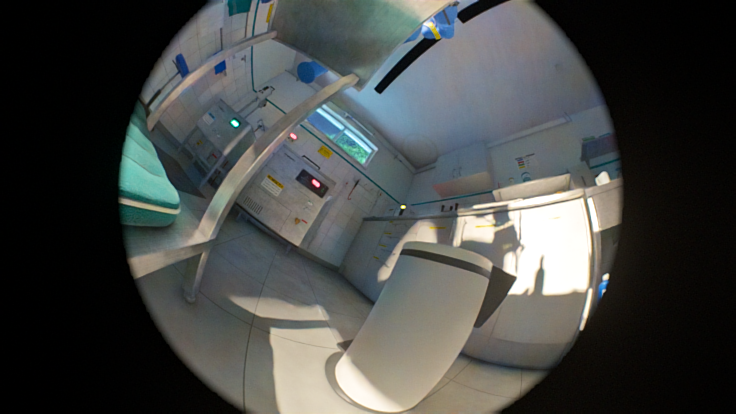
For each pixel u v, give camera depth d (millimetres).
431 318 169
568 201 243
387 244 1405
